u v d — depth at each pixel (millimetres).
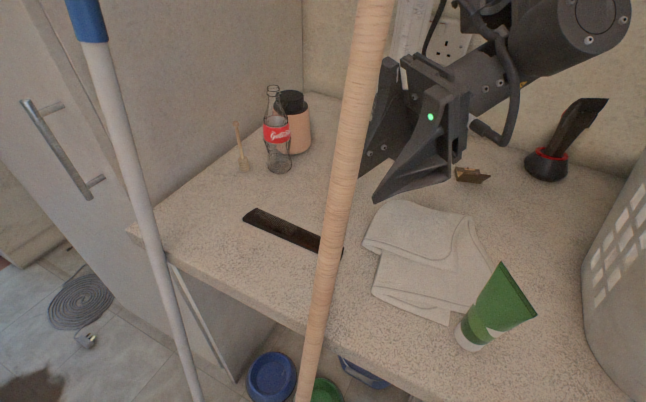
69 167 478
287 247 523
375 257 516
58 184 679
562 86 652
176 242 520
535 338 432
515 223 585
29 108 411
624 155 676
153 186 583
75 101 424
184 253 505
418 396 402
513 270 510
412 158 286
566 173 669
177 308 575
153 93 518
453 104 247
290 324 452
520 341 428
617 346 373
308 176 655
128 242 704
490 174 687
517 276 502
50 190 734
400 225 533
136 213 436
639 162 410
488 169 699
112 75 337
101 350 1250
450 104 246
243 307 1010
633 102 616
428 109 258
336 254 320
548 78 654
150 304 1003
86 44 312
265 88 779
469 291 472
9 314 1335
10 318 1324
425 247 513
